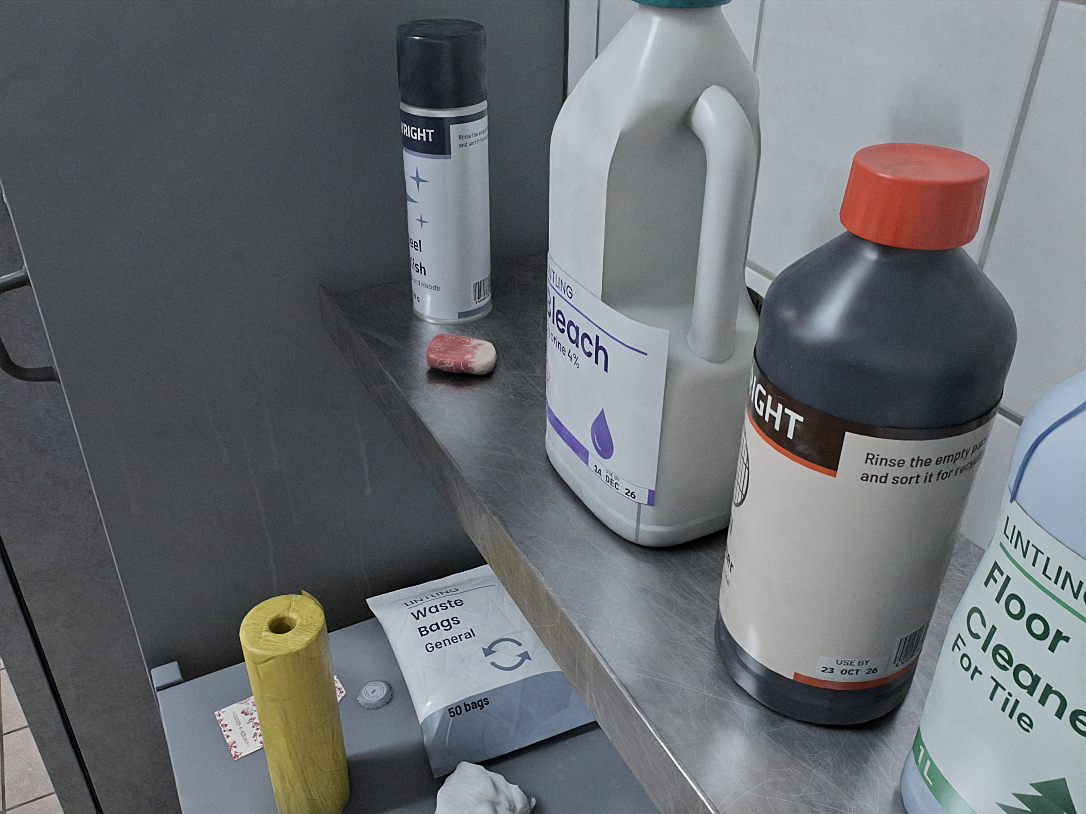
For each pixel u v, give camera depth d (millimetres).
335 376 868
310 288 815
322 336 842
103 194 704
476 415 646
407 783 804
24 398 1201
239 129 726
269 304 805
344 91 749
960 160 338
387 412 691
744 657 433
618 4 736
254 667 674
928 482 354
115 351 764
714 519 529
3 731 2023
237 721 856
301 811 754
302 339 835
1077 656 293
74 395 766
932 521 366
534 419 643
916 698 442
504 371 698
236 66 704
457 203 709
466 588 954
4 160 664
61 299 726
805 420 355
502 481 583
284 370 841
